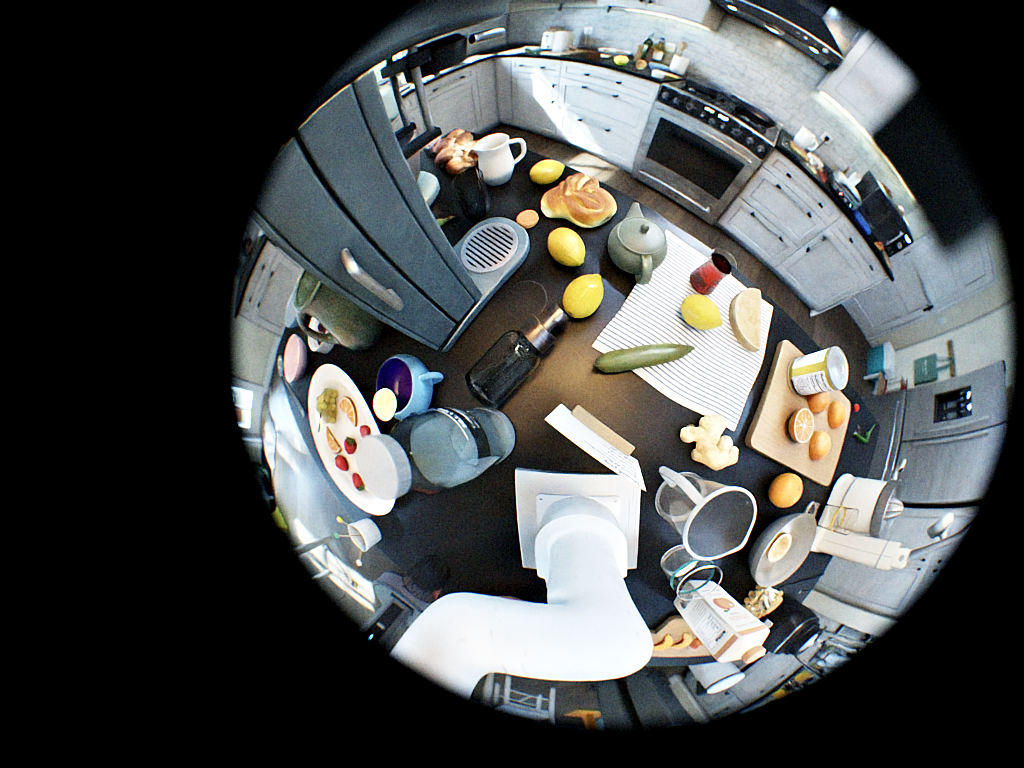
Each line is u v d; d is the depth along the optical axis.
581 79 1.049
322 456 0.186
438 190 0.411
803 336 0.523
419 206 0.152
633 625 0.091
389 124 0.066
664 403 0.409
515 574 0.267
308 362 0.236
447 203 0.422
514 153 0.497
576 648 0.062
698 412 0.415
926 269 0.925
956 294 0.679
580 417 0.355
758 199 1.321
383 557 0.594
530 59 0.919
